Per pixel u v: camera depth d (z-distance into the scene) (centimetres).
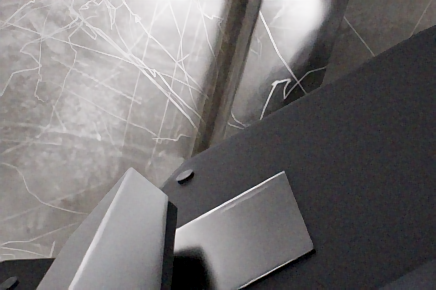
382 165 10.4
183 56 23.8
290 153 12.0
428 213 9.0
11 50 24.4
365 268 8.7
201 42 23.6
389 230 9.1
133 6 23.4
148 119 24.7
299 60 17.0
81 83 24.5
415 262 8.4
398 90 12.0
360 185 10.2
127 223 9.2
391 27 23.2
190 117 24.5
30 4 23.8
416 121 10.9
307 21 16.6
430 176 9.6
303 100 13.4
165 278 8.9
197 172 13.1
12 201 26.4
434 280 8.4
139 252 8.7
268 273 9.5
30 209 26.5
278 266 9.5
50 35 24.1
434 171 9.7
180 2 23.2
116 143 25.2
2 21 24.1
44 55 24.3
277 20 16.7
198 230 11.2
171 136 24.9
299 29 16.7
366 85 12.7
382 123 11.4
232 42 23.0
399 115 11.3
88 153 25.4
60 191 26.1
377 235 9.1
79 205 26.2
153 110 24.6
